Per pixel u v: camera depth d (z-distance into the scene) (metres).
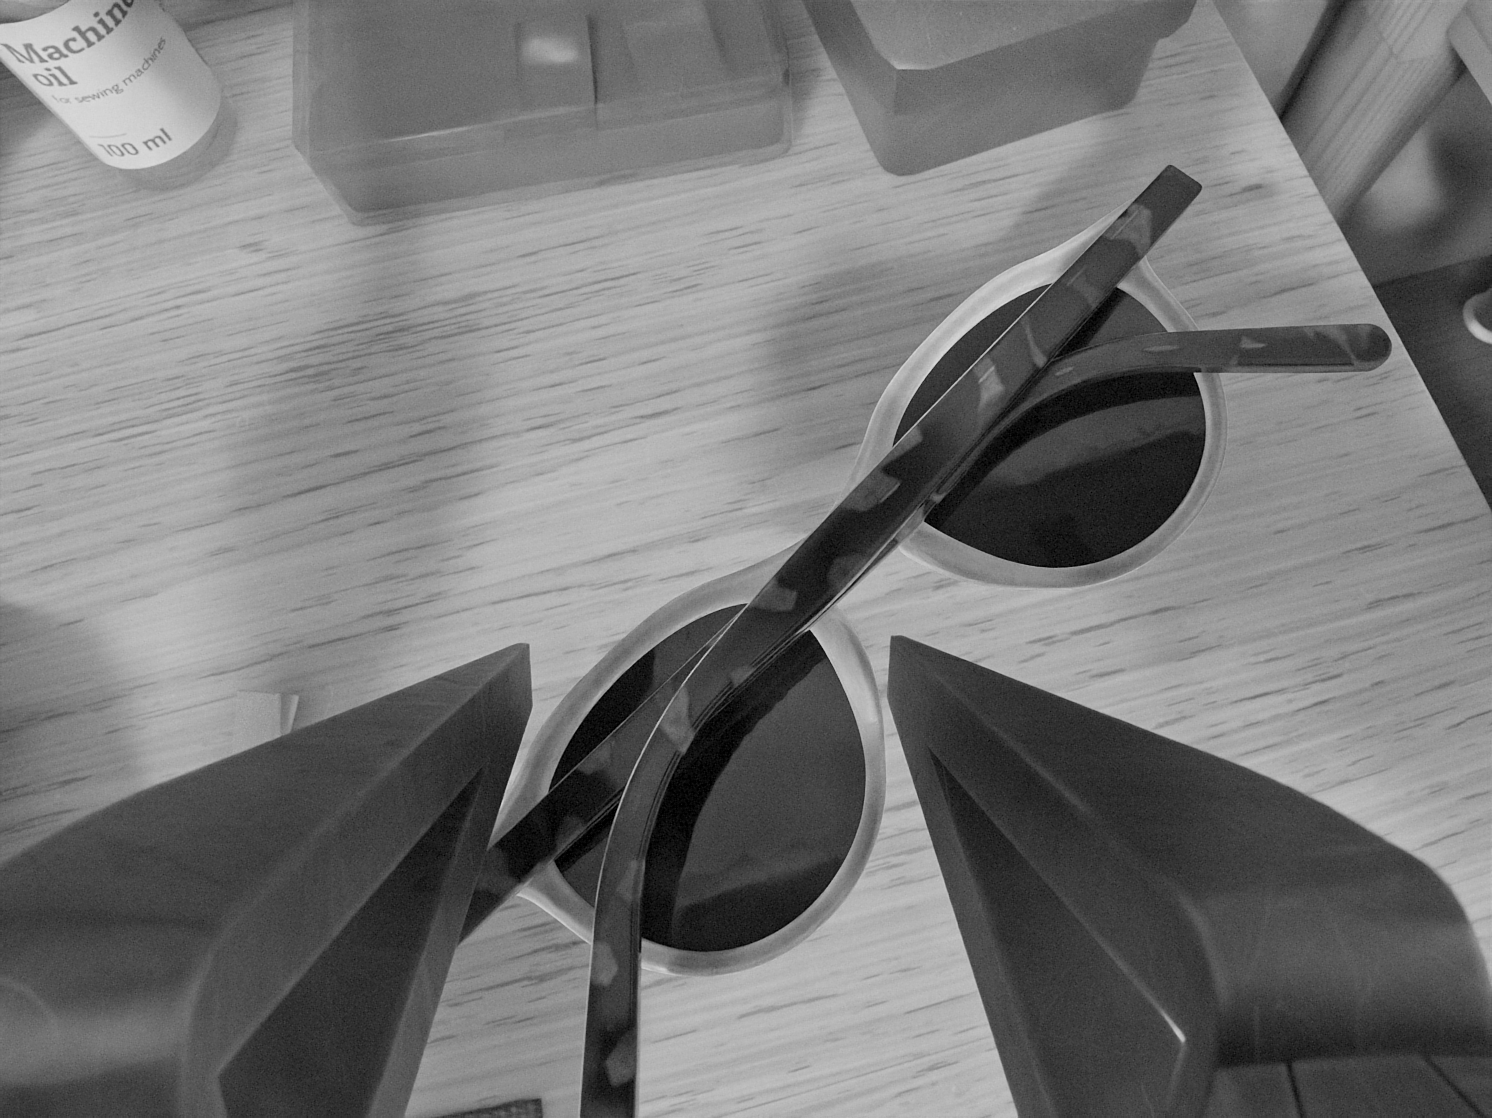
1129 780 0.091
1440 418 0.271
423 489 0.269
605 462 0.270
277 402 0.279
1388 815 0.234
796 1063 0.218
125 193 0.307
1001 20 0.260
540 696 0.248
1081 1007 0.102
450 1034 0.221
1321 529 0.260
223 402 0.279
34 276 0.296
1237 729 0.242
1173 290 0.287
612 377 0.280
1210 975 0.067
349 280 0.293
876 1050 0.218
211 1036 0.064
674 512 0.265
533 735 0.244
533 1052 0.219
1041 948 0.106
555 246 0.296
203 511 0.268
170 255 0.298
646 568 0.259
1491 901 0.226
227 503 0.268
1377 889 0.071
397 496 0.268
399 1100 0.097
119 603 0.258
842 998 0.222
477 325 0.287
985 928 0.109
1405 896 0.071
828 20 0.306
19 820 0.239
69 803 0.240
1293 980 0.067
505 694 0.128
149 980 0.062
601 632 0.253
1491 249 0.925
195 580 0.260
